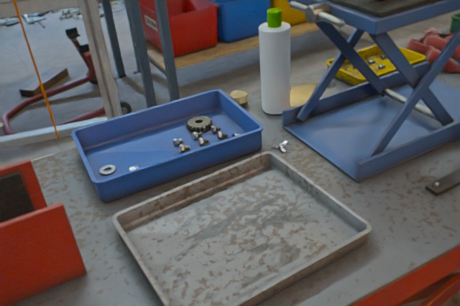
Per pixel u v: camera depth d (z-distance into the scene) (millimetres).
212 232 729
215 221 749
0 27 3620
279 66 957
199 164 860
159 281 656
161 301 630
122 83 2570
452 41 768
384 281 628
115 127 970
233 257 682
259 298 604
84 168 911
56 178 891
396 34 2838
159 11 2047
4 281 622
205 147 845
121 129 978
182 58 2320
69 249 647
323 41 2840
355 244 668
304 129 953
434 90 1045
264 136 954
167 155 920
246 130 957
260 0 2390
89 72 2498
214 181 814
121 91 2486
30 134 1893
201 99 1029
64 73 2695
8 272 618
